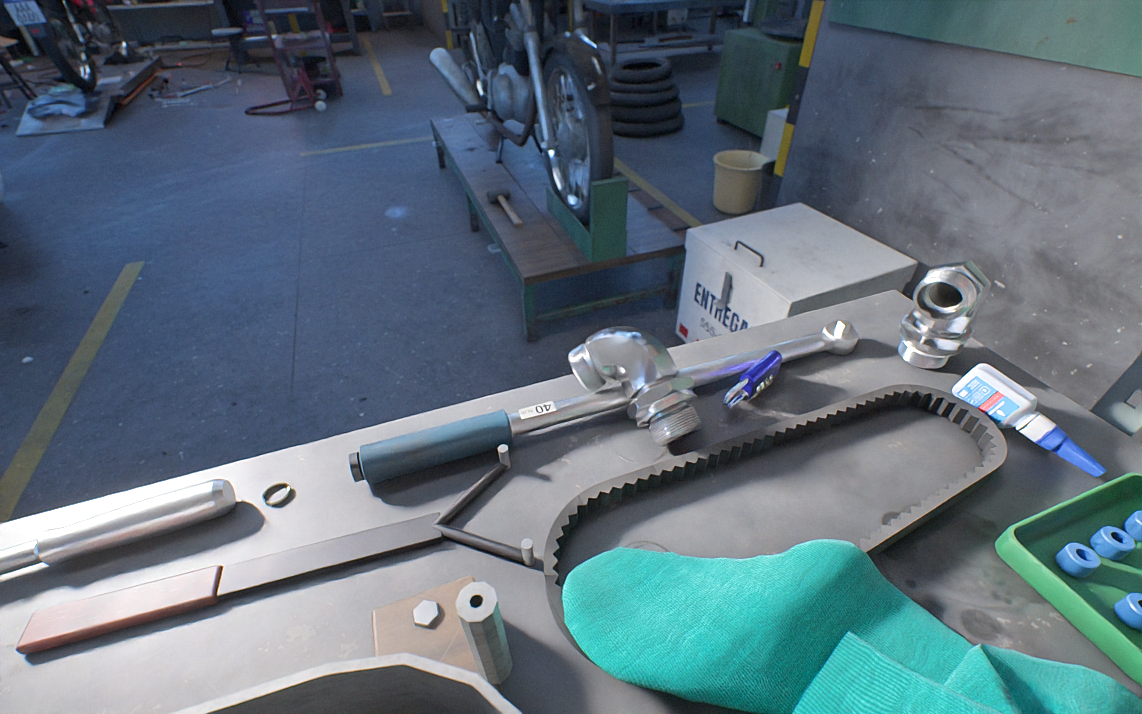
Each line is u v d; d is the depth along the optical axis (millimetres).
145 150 3819
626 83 3753
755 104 3613
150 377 1862
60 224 2864
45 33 4136
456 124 3154
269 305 2208
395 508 392
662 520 380
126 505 370
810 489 398
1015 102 1320
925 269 1658
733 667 282
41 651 317
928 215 1606
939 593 335
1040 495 391
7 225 2866
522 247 1933
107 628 321
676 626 300
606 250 1821
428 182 3245
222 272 2429
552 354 1924
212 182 3307
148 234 2750
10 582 352
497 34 2531
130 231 2781
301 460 429
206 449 1598
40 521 388
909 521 353
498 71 2299
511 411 468
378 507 392
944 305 446
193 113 4581
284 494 403
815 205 2023
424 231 2722
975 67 1386
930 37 1457
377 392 1782
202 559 362
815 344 507
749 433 416
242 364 1910
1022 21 1251
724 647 286
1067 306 1320
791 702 281
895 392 453
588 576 331
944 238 1576
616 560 346
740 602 307
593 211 1711
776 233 1702
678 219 2693
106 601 331
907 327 492
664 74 3715
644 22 7901
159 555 365
